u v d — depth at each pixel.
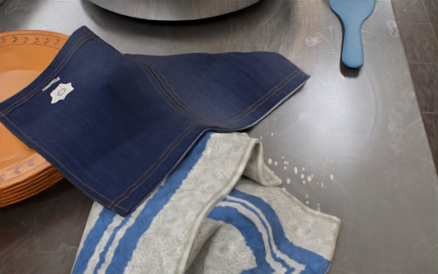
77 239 0.377
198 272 0.331
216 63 0.510
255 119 0.463
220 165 0.376
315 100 0.487
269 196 0.373
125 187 0.361
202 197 0.347
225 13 0.573
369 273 0.352
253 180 0.416
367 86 0.501
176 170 0.375
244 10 0.612
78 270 0.322
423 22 1.907
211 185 0.359
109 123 0.408
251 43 0.560
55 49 0.491
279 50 0.549
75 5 0.629
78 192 0.410
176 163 0.373
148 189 0.357
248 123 0.456
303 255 0.340
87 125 0.399
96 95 0.423
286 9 0.611
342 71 0.520
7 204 0.377
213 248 0.336
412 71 1.689
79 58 0.470
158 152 0.387
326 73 0.518
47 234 0.381
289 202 0.385
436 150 1.423
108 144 0.393
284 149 0.441
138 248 0.317
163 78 0.475
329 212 0.391
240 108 0.475
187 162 0.381
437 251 0.363
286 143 0.446
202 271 0.331
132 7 0.556
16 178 0.366
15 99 0.452
